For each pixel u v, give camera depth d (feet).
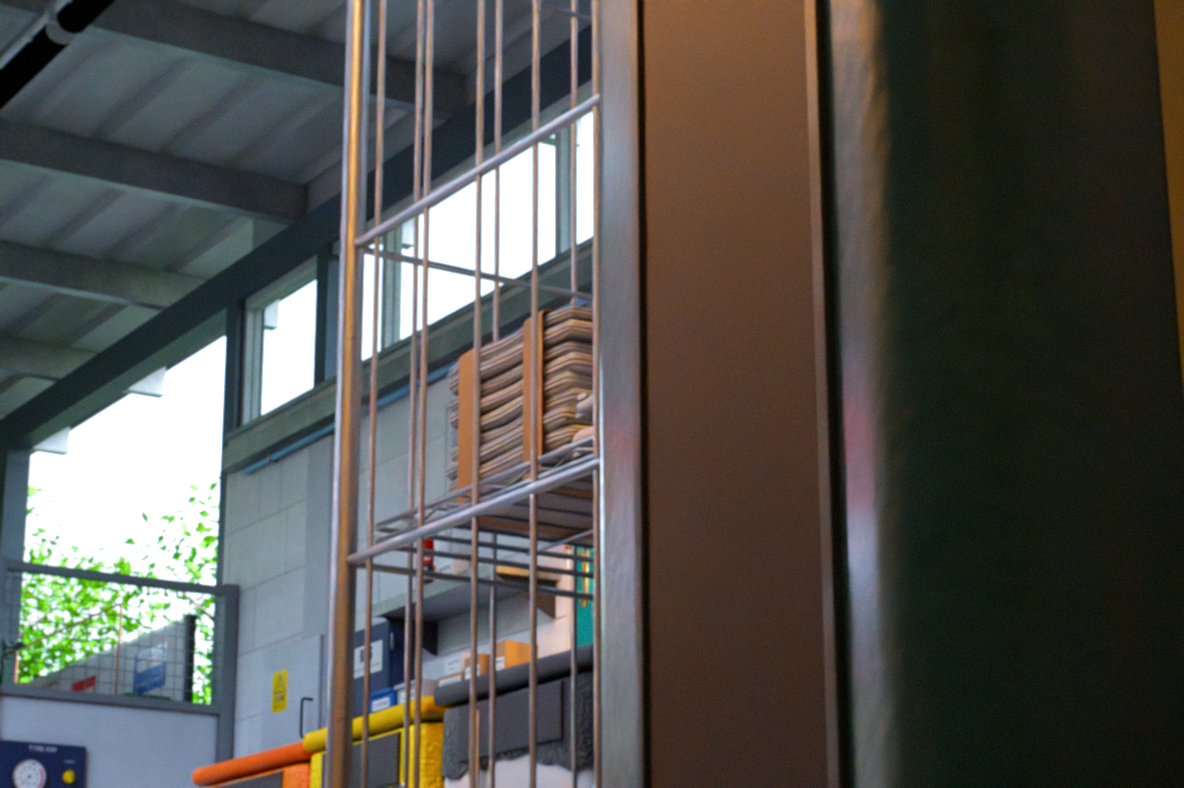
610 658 1.861
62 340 34.886
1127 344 1.329
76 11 21.174
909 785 1.307
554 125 6.692
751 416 1.585
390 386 25.604
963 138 1.372
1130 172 1.360
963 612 1.304
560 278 22.901
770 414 1.549
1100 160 1.358
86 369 33.860
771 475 1.539
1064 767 1.261
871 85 1.433
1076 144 1.358
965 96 1.379
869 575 1.373
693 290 1.725
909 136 1.396
